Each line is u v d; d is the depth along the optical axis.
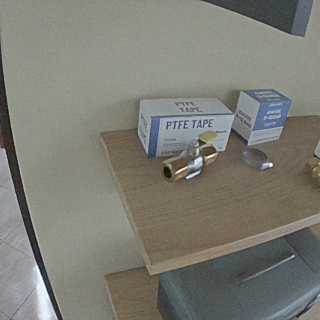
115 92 0.450
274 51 0.503
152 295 0.694
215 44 0.457
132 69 0.437
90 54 0.400
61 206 0.547
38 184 0.499
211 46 0.457
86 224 0.599
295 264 0.588
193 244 0.315
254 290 0.533
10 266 1.629
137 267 0.763
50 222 0.561
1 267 1.610
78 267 0.678
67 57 0.391
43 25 0.352
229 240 0.324
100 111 0.460
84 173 0.521
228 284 0.541
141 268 0.756
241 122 0.495
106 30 0.387
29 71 0.382
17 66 0.371
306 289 0.536
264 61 0.510
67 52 0.386
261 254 0.607
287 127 0.570
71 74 0.408
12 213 1.974
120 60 0.421
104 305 0.837
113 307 0.657
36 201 0.519
